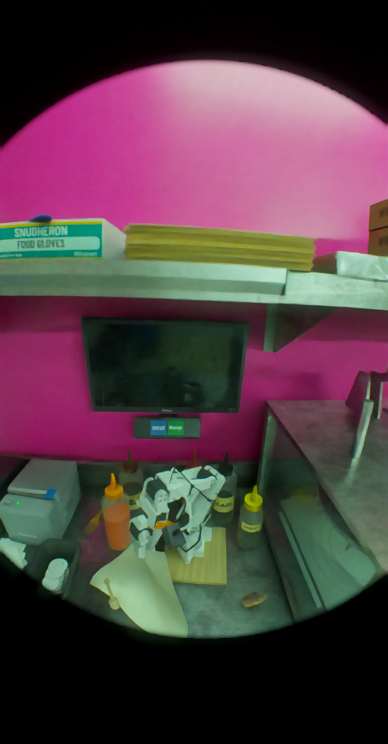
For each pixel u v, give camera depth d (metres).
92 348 0.614
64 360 0.710
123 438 0.780
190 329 0.615
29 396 0.726
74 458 0.779
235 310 0.715
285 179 0.643
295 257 0.366
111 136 0.584
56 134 0.567
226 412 0.712
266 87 0.577
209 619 0.427
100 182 0.610
